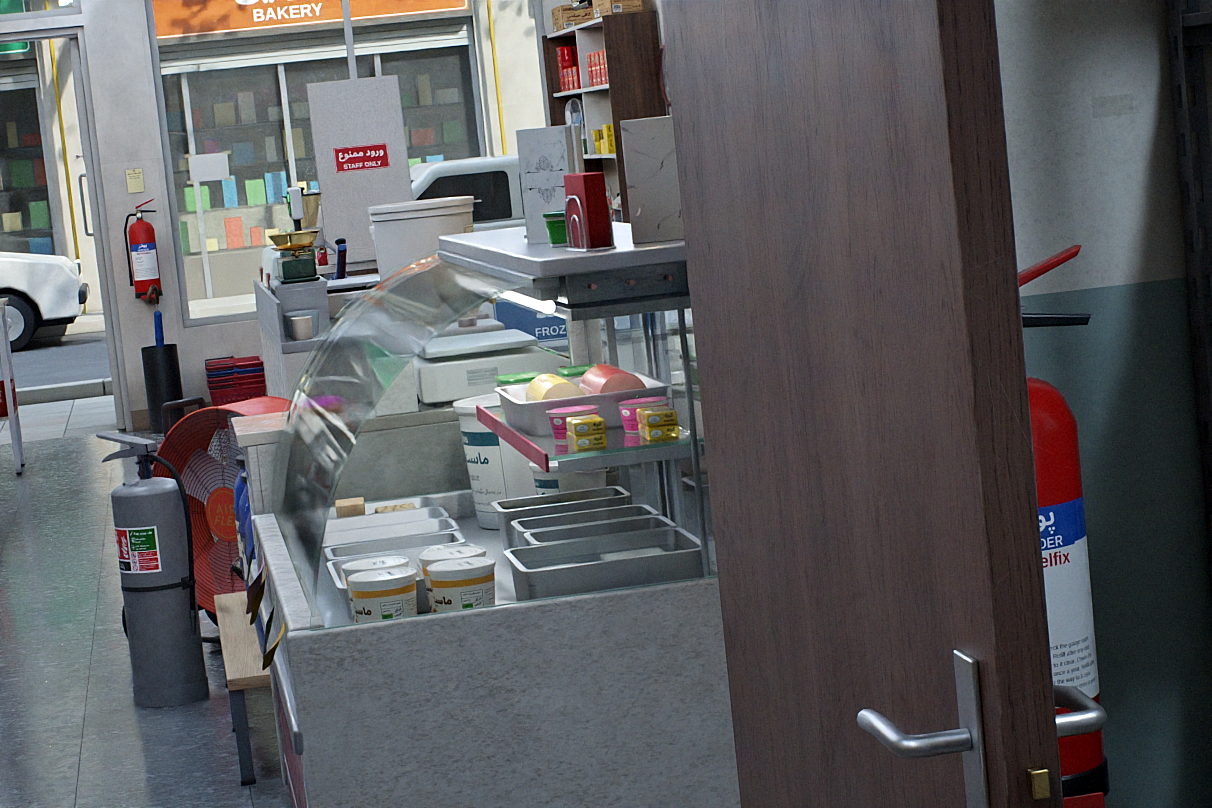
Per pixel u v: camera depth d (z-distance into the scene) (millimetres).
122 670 7815
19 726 7163
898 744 1825
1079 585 2582
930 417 1850
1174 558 2762
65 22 14606
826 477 2169
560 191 4796
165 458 8002
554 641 4329
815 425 2185
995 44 1728
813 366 2168
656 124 4444
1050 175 2701
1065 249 2618
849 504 2105
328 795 4287
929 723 1948
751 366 2398
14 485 12866
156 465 7983
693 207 2569
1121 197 2716
